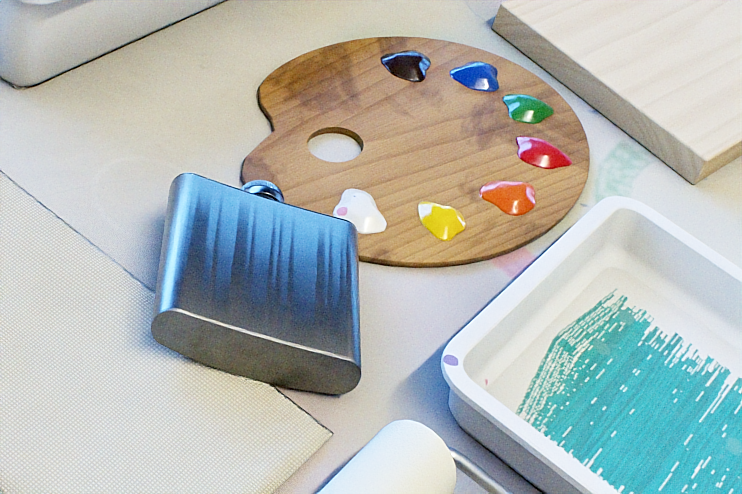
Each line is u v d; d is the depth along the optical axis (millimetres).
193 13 748
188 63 719
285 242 598
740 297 655
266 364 561
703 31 846
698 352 648
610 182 738
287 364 560
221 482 524
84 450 518
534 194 704
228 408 551
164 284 557
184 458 527
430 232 663
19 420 521
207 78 714
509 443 558
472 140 726
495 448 566
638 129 768
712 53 829
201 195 600
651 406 613
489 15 832
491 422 559
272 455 540
